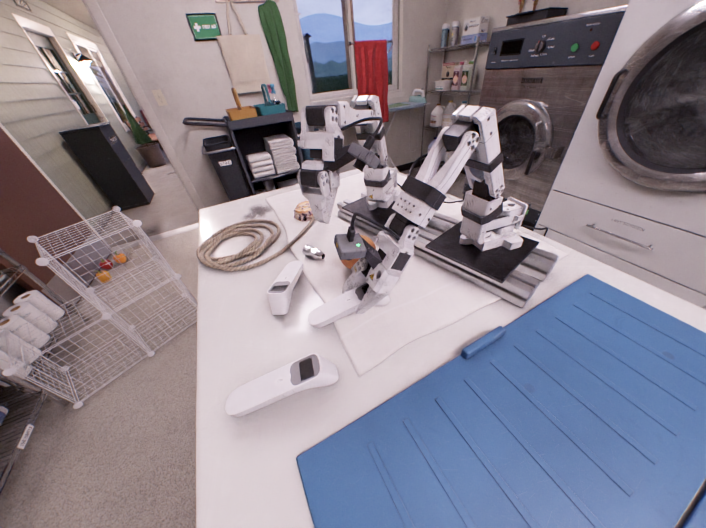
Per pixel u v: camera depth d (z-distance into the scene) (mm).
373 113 444
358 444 276
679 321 361
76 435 1139
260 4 2014
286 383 306
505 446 263
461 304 428
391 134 3218
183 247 2419
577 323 374
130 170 3216
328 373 316
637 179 1128
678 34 888
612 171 1234
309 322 403
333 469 260
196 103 2163
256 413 316
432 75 3043
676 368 309
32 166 1868
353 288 435
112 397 1273
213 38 1986
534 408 289
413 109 3172
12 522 907
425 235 534
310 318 408
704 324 360
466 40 2458
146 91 1978
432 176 342
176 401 1233
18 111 2301
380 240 369
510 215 438
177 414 1183
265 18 2041
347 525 227
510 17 1566
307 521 235
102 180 3062
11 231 1561
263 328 424
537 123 1527
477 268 429
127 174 3147
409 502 236
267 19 2050
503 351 349
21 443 991
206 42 1988
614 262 1367
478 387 314
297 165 2421
